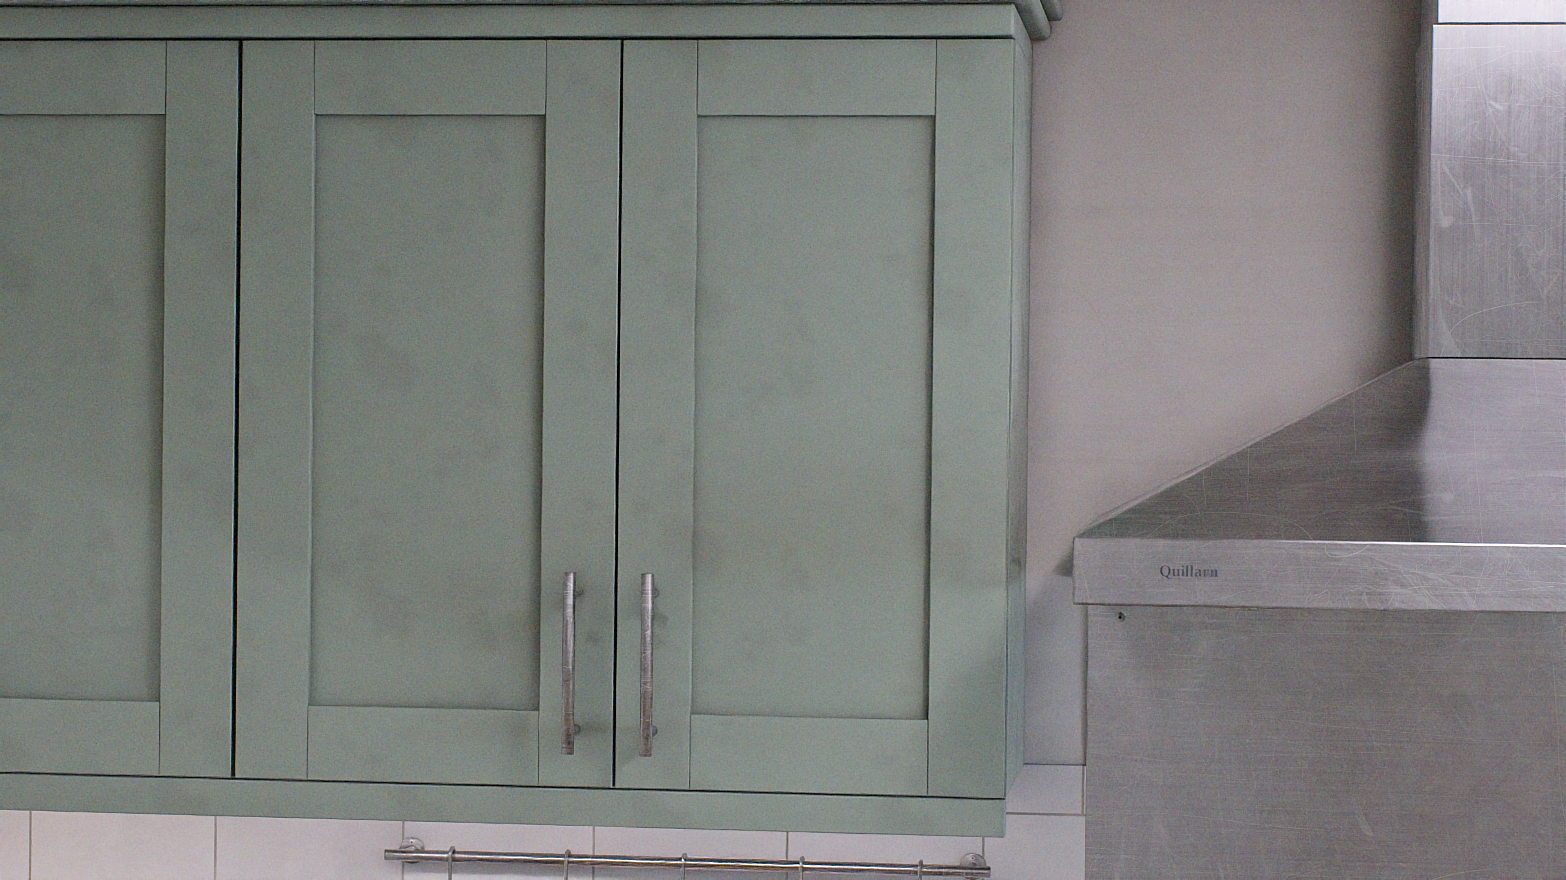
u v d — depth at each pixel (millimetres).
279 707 3132
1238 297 3334
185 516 3142
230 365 3135
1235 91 3332
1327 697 3324
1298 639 3327
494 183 3110
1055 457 3358
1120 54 3346
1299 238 3326
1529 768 3300
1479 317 3061
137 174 3152
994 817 3050
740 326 3082
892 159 3063
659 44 3081
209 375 3137
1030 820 3356
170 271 3141
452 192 3115
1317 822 3326
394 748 3119
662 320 3083
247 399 3133
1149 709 3346
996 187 3044
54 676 3167
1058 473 3358
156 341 3152
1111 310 3349
